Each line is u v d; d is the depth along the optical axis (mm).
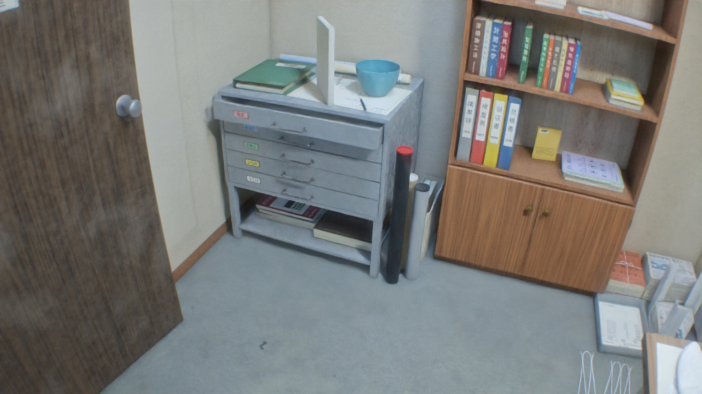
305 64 2246
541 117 2123
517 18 1956
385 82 1947
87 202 1373
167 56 1777
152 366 1731
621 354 1798
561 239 2014
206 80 2051
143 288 1685
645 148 1773
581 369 1756
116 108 1375
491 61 1834
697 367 851
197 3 1855
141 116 1476
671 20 1545
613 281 2074
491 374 1762
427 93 2298
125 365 1681
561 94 1762
